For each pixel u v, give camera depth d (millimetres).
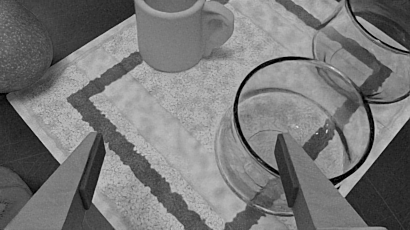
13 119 264
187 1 277
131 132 262
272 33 317
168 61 273
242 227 236
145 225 232
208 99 280
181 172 251
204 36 269
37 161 250
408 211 254
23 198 218
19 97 268
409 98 296
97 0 325
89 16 315
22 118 265
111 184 243
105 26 311
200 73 291
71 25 309
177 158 255
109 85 279
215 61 298
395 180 264
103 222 234
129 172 248
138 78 284
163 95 279
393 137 281
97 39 300
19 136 258
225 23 248
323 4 340
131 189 242
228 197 245
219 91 284
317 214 119
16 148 253
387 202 256
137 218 234
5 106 268
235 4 330
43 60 246
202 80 288
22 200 219
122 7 323
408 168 270
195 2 266
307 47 313
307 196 125
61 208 117
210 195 245
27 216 114
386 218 250
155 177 248
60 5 319
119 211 235
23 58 232
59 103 269
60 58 292
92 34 306
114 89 278
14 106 265
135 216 234
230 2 331
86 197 130
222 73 292
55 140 255
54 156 249
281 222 240
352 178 259
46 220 113
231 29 254
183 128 267
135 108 272
